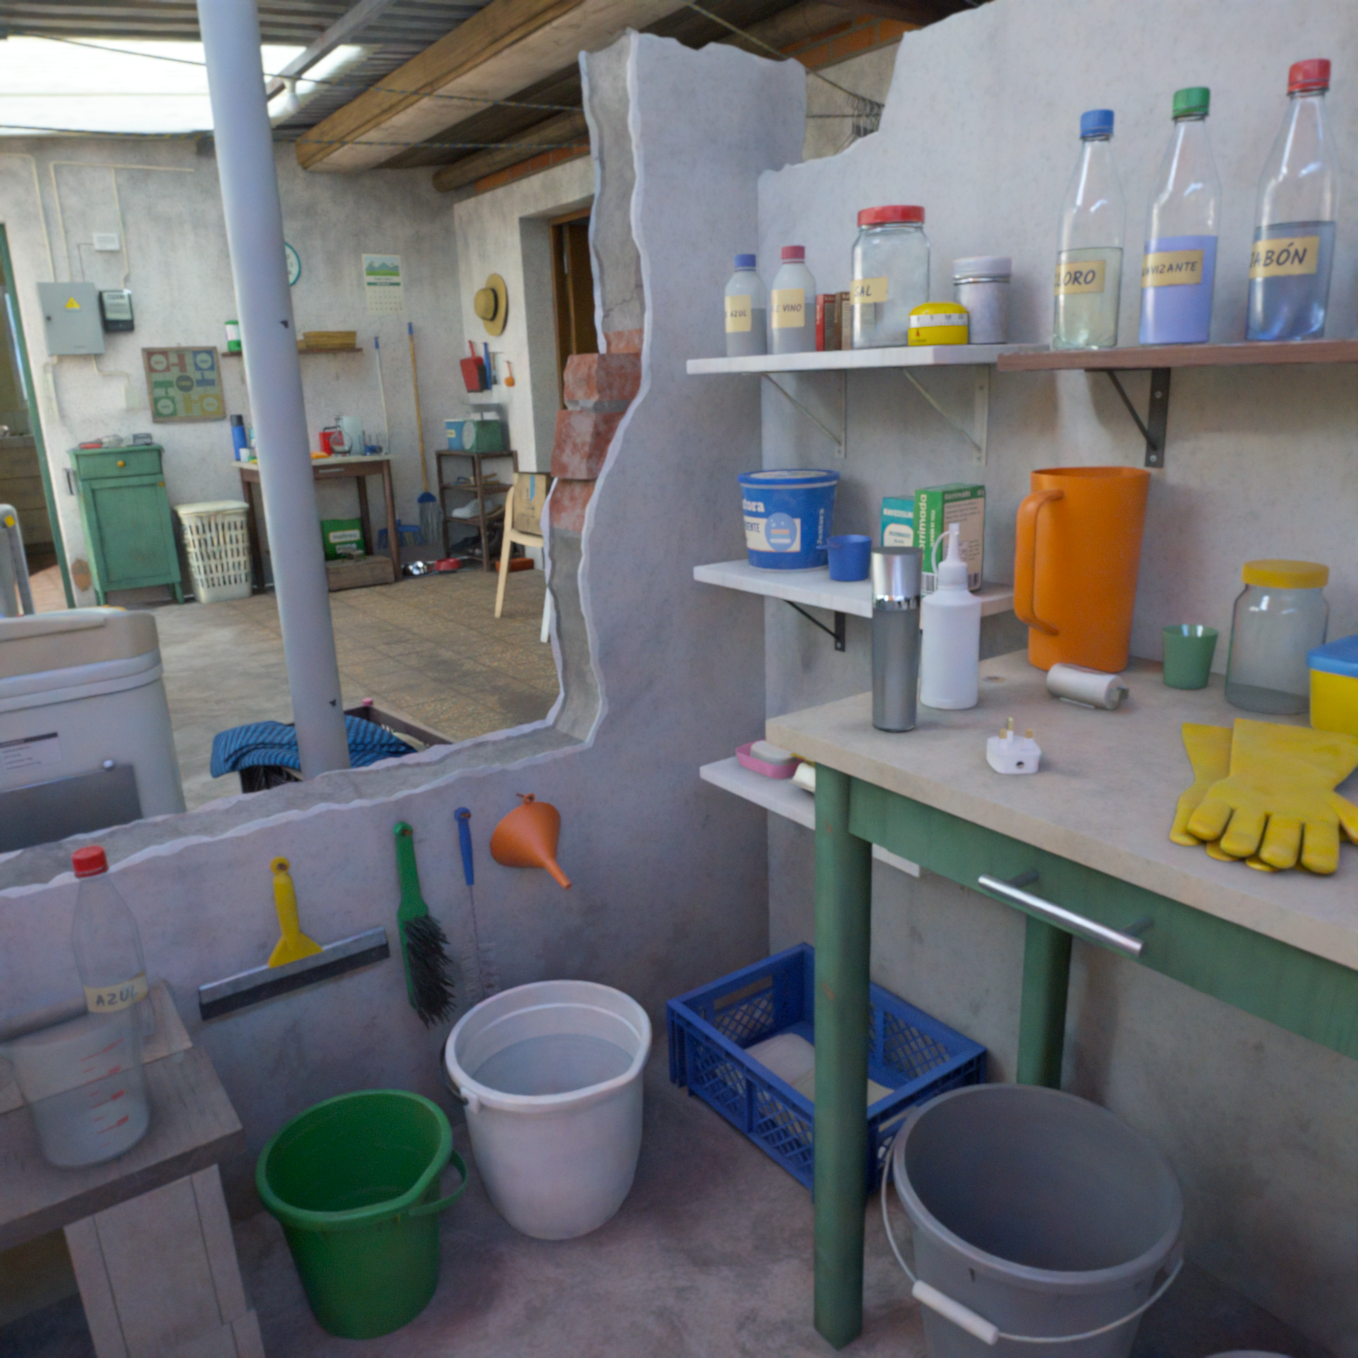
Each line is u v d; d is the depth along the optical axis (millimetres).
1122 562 1134
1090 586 1140
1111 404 1218
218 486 6143
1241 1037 1232
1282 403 1064
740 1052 1568
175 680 4335
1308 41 980
